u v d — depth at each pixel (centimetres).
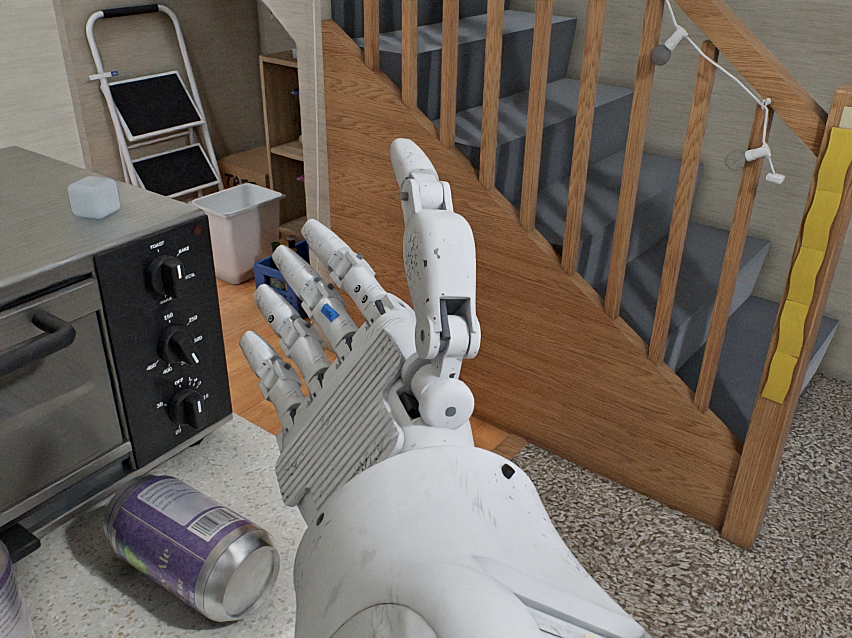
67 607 55.2
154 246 58.8
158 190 316.5
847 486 206.9
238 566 51.9
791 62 226.6
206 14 332.1
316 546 21.2
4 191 64.8
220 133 356.5
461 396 25.4
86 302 54.8
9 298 51.2
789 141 234.8
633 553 185.0
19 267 52.3
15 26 84.7
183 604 55.6
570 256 190.2
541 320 202.1
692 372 217.8
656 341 184.2
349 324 34.2
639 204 220.8
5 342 50.8
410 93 202.2
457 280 25.3
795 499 202.2
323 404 30.0
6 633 44.8
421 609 16.2
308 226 37.8
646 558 183.7
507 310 207.9
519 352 210.7
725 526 187.7
